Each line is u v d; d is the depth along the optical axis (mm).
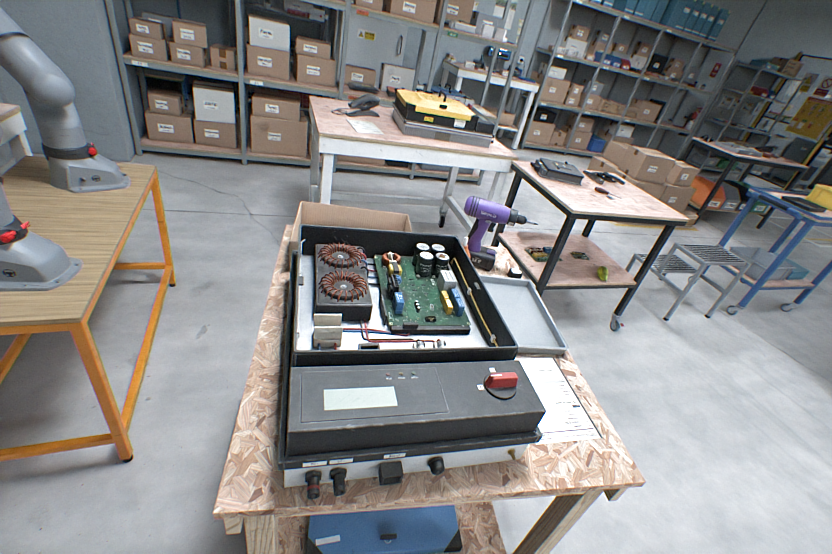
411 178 3882
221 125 3198
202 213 2582
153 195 1697
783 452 1960
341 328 682
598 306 2715
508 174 4725
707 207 4705
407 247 970
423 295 859
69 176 1345
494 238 2508
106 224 1259
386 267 916
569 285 2148
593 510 1492
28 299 954
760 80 7148
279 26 2951
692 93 6857
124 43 2845
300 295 795
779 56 6965
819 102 6784
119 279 1933
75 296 993
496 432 614
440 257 904
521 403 615
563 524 828
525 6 5221
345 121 2099
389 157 2038
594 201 1974
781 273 2975
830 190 2837
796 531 1612
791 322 3160
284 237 1097
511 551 1311
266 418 646
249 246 2398
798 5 6484
